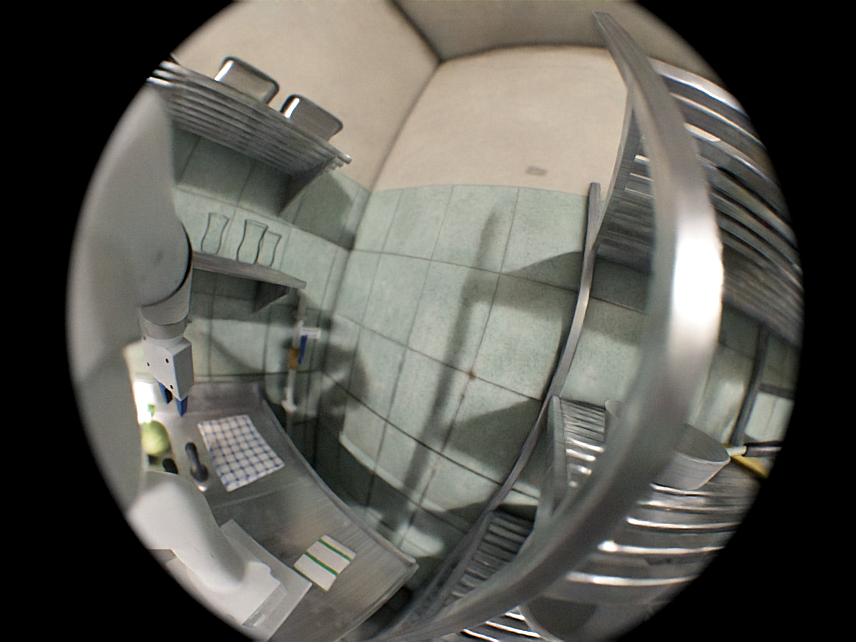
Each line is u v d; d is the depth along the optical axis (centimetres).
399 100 67.2
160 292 7.1
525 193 47.8
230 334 46.3
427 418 55.6
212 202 31.8
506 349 47.6
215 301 40.5
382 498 61.0
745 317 14.5
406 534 54.6
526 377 44.7
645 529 5.6
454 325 54.5
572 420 26.6
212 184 29.7
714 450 8.0
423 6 31.7
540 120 45.6
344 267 78.7
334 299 78.7
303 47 25.0
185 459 20.1
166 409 25.6
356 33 32.8
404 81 63.3
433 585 32.5
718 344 20.1
